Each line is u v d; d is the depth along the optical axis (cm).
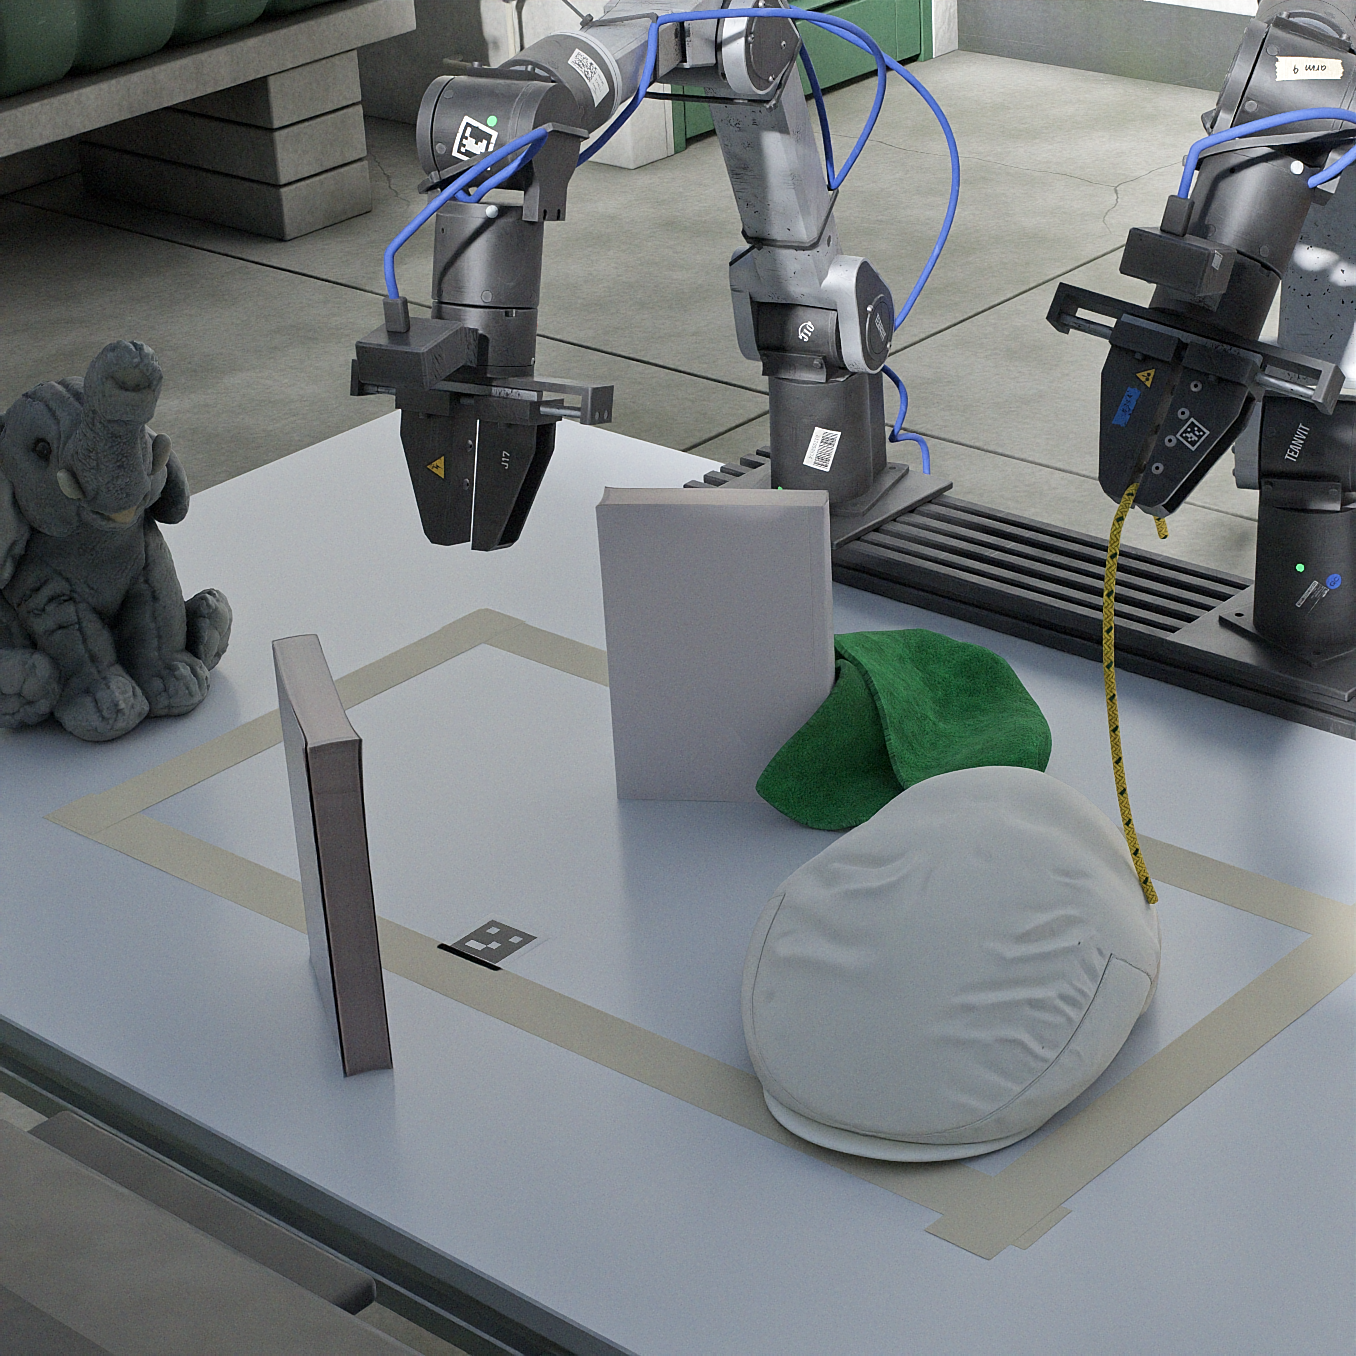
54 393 186.3
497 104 160.6
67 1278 105.5
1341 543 182.8
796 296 203.3
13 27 488.1
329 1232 152.4
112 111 510.9
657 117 578.3
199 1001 163.5
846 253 525.6
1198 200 152.5
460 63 590.5
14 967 167.8
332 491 227.3
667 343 489.7
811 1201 144.4
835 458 208.3
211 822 181.7
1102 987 149.4
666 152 582.7
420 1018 160.8
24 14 489.0
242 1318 103.7
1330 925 164.1
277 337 502.7
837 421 207.3
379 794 183.7
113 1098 158.2
